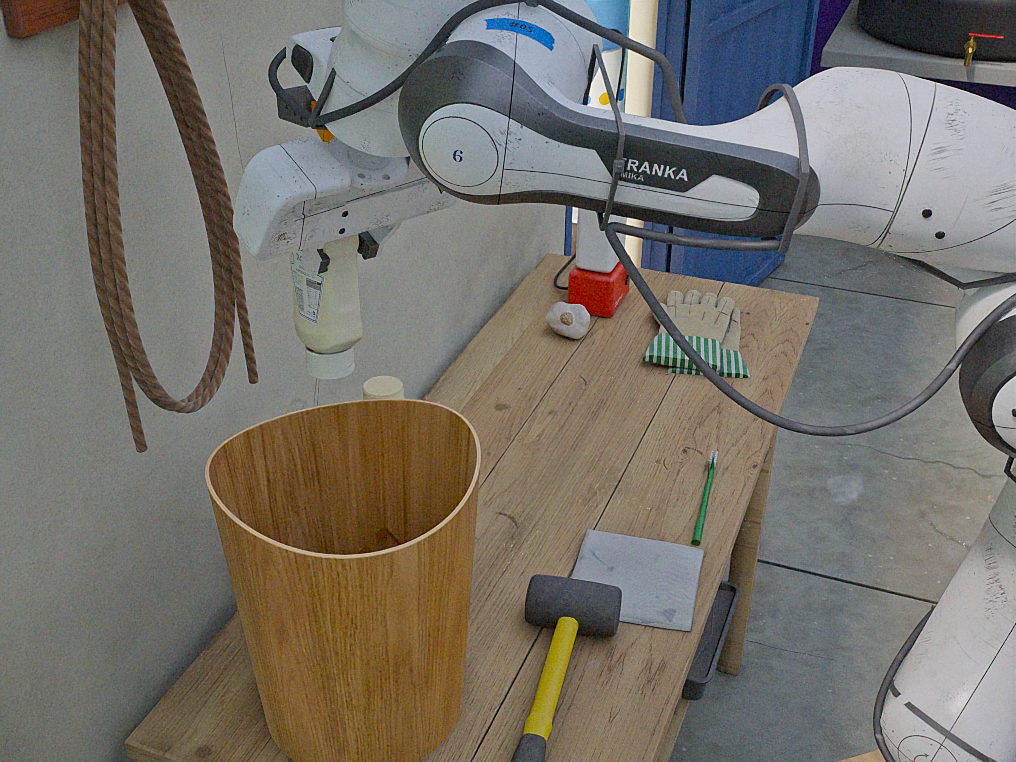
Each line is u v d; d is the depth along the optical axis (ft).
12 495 3.250
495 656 4.156
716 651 6.813
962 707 2.804
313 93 2.787
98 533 3.649
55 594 3.508
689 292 6.499
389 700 3.511
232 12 3.787
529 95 2.238
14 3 2.849
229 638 4.234
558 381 5.797
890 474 9.828
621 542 4.657
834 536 9.113
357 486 3.971
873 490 9.633
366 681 3.437
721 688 7.732
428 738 3.718
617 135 2.243
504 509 4.898
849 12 14.804
